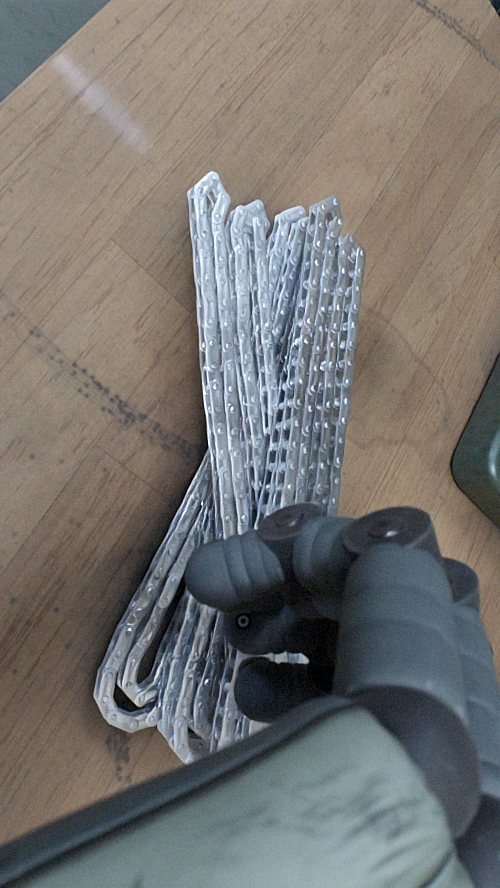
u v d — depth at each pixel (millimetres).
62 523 216
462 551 326
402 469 305
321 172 285
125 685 214
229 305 222
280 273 248
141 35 240
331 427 233
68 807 213
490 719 78
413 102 321
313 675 137
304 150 281
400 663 63
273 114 272
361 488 290
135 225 235
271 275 247
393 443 302
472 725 76
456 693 62
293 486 219
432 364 319
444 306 326
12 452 208
